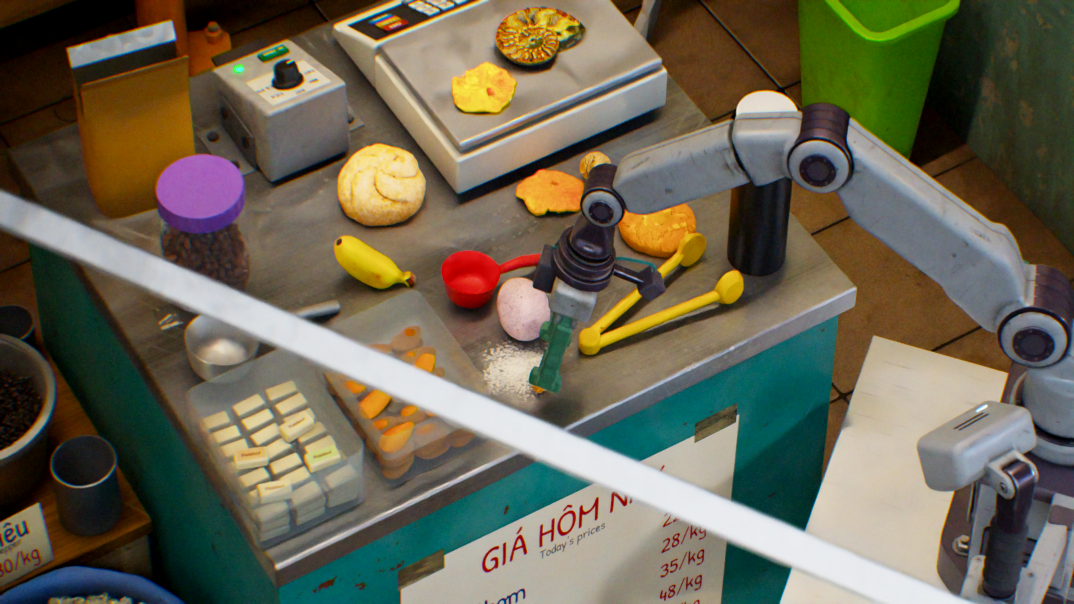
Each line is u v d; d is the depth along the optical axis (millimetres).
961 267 2860
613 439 3134
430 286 3181
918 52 4400
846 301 3214
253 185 3278
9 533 3183
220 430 2972
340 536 2931
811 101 4577
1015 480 2416
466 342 3125
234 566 3067
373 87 3402
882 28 4570
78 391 3427
